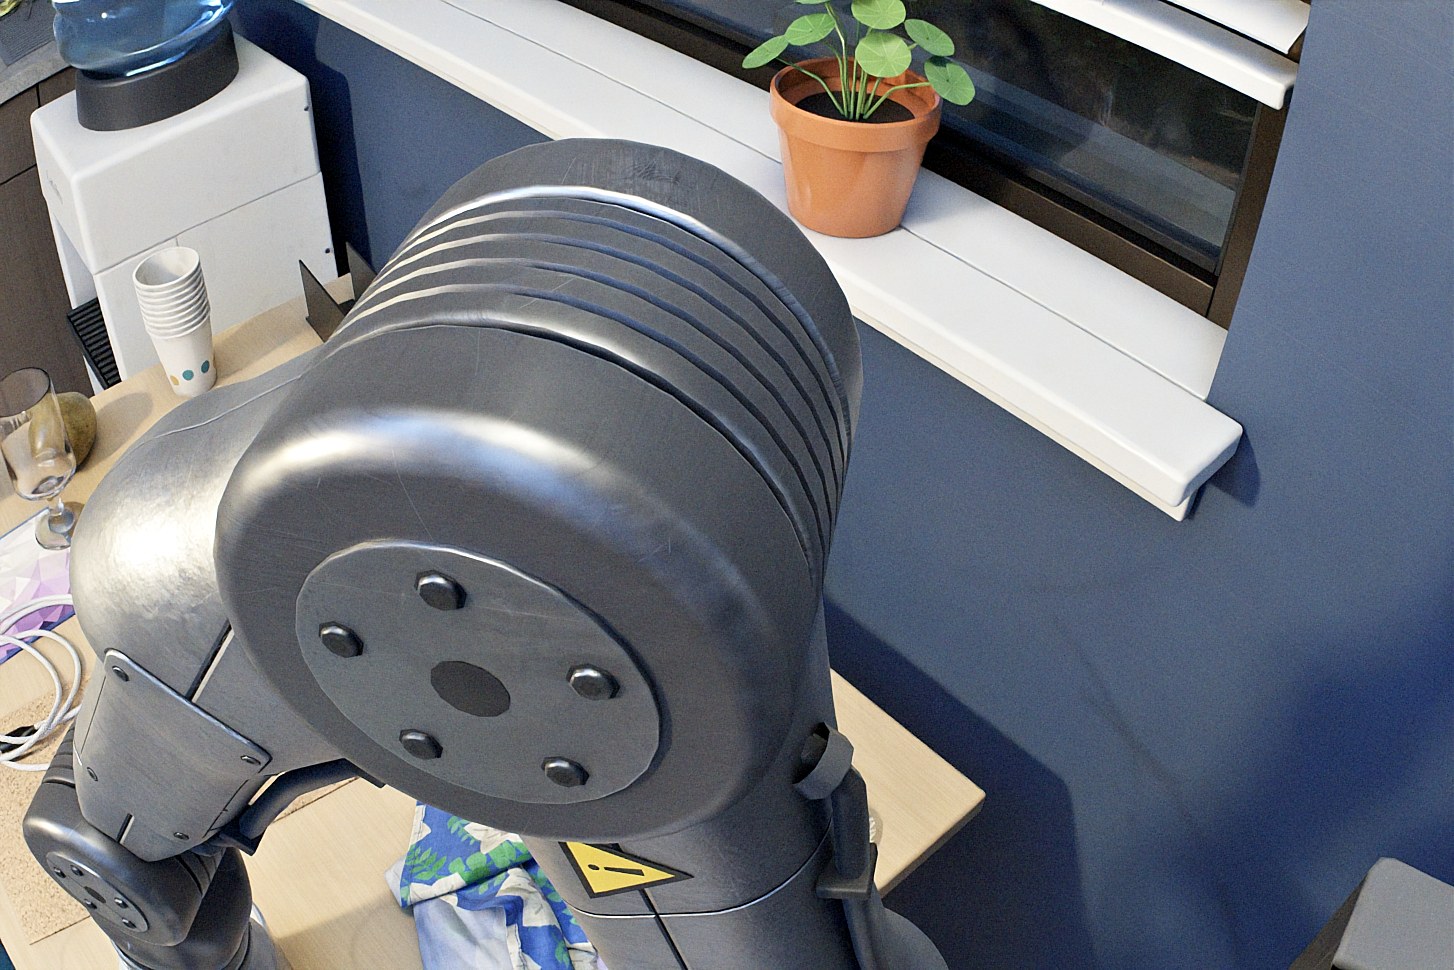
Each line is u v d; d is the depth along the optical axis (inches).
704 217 7.22
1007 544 34.82
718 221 7.27
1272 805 30.87
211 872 12.87
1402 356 22.66
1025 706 37.39
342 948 29.82
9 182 63.77
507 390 5.72
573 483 5.54
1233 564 28.72
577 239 6.72
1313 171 22.47
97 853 11.33
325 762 9.75
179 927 12.09
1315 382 24.72
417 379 5.77
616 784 6.86
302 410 5.90
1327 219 22.73
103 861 11.34
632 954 9.72
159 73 47.35
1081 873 38.89
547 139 43.48
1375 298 22.62
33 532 40.32
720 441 6.17
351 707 6.95
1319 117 21.76
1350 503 25.25
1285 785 30.21
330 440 5.68
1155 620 31.59
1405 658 25.55
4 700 34.55
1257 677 29.56
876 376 35.90
